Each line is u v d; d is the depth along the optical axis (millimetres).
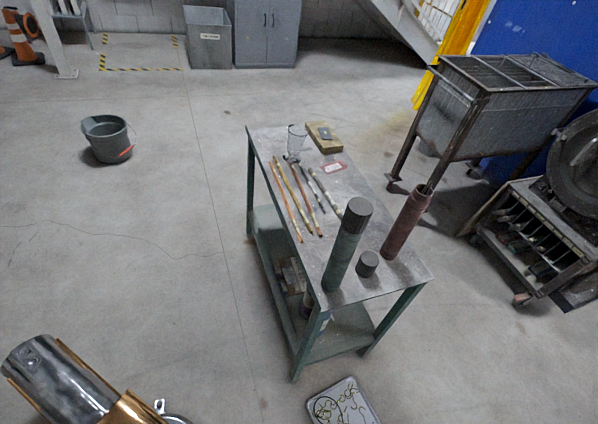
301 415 1465
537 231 1886
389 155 3025
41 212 2018
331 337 1491
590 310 2116
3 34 3560
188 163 2536
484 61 1984
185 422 1333
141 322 1646
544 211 1815
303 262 1084
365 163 2881
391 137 3254
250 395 1491
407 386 1619
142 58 3649
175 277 1846
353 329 1534
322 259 1104
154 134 2726
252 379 1538
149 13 4002
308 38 4890
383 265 1125
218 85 3474
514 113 1922
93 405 1060
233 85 3523
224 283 1865
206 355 1582
